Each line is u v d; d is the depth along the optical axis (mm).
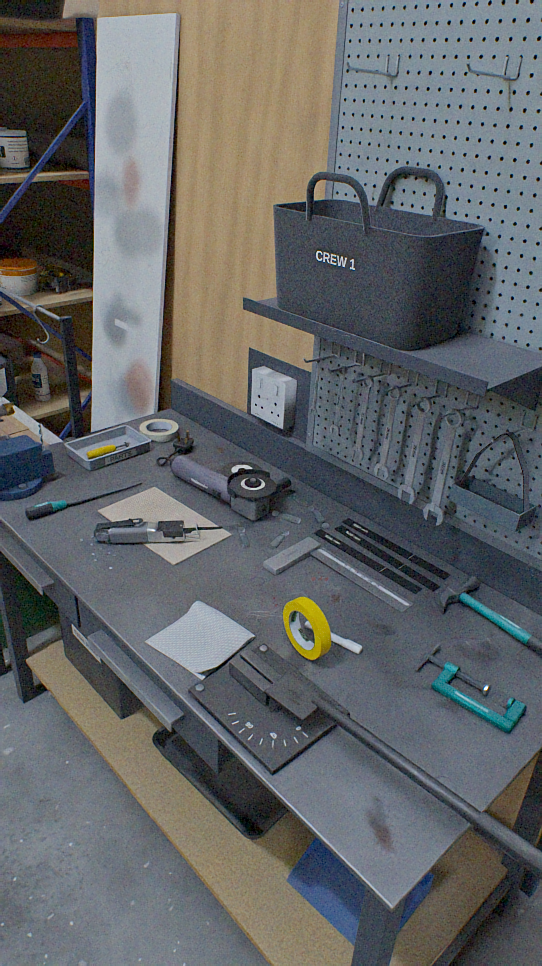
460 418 1351
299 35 1700
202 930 1669
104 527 1577
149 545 1581
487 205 1238
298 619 1318
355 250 1216
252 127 1895
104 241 2502
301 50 1708
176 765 1804
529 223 1192
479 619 1409
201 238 2178
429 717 1184
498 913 1723
